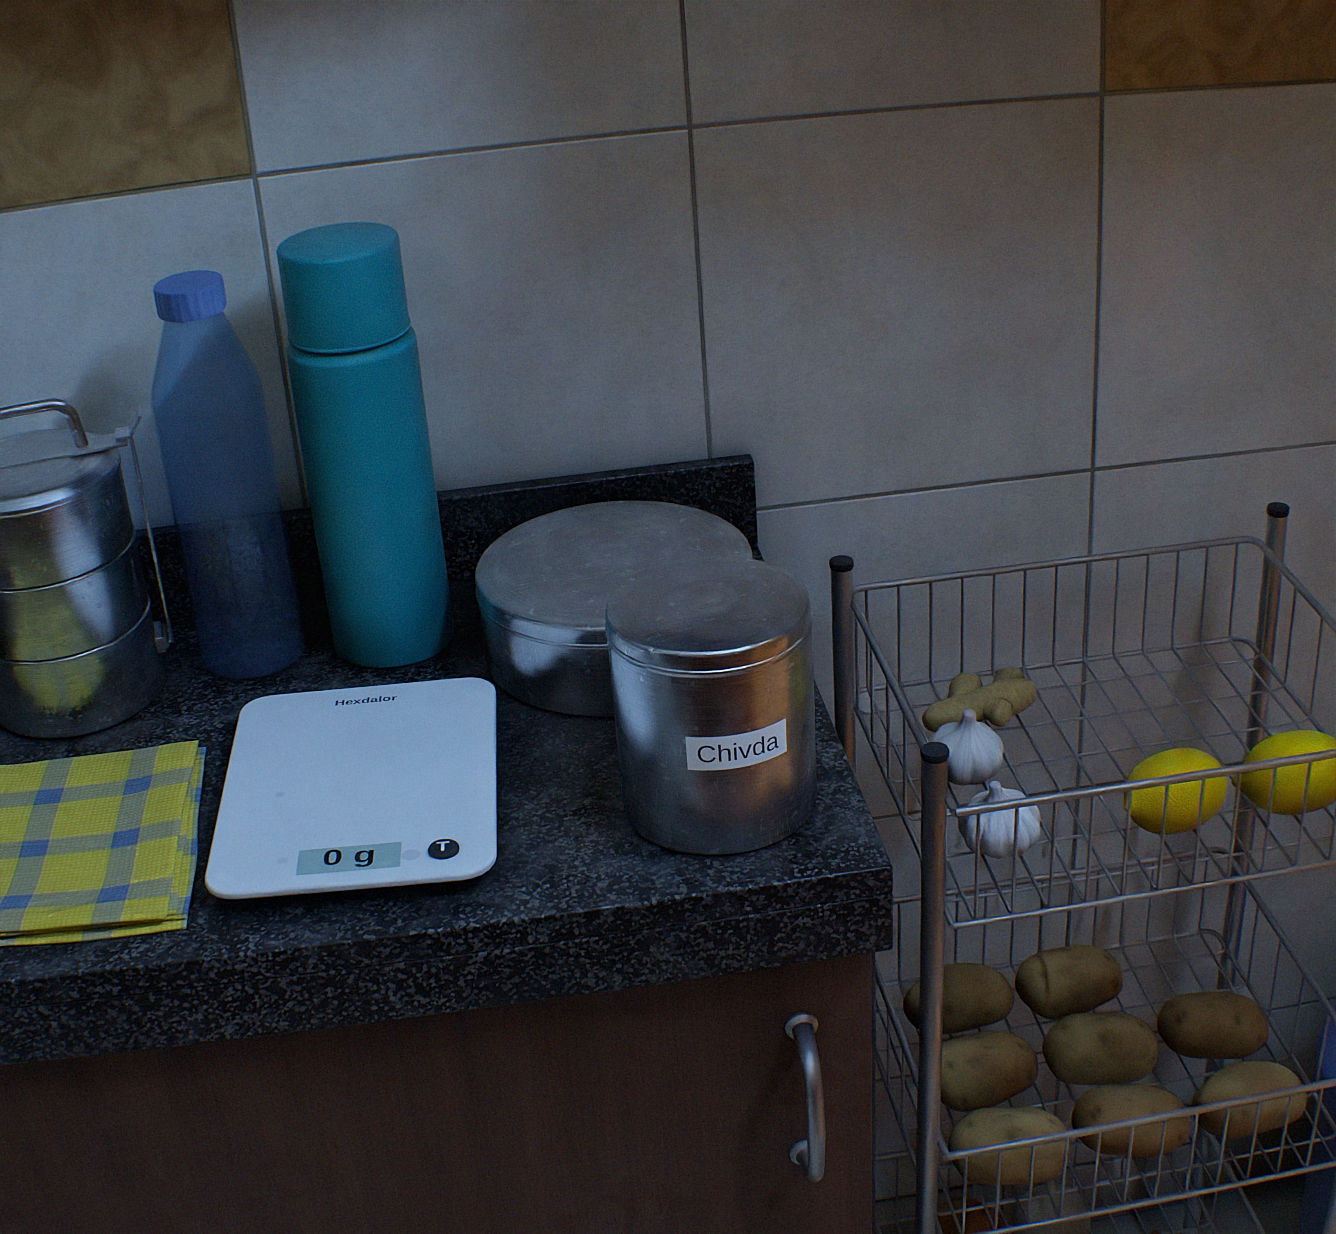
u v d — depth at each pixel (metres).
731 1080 1.187
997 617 1.540
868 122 1.330
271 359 1.348
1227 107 1.361
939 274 1.392
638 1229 1.240
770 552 1.481
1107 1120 1.408
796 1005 1.166
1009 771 1.614
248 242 1.304
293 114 1.267
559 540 1.323
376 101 1.272
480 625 1.372
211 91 1.250
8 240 1.276
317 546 1.310
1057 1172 1.399
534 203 1.323
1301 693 1.624
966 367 1.431
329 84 1.261
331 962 1.068
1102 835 1.663
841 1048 1.188
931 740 1.371
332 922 1.079
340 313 1.201
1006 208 1.375
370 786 1.166
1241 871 1.591
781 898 1.093
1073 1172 1.426
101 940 1.073
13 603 1.216
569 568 1.284
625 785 1.132
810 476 1.455
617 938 1.089
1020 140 1.352
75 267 1.293
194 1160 1.157
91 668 1.252
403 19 1.248
